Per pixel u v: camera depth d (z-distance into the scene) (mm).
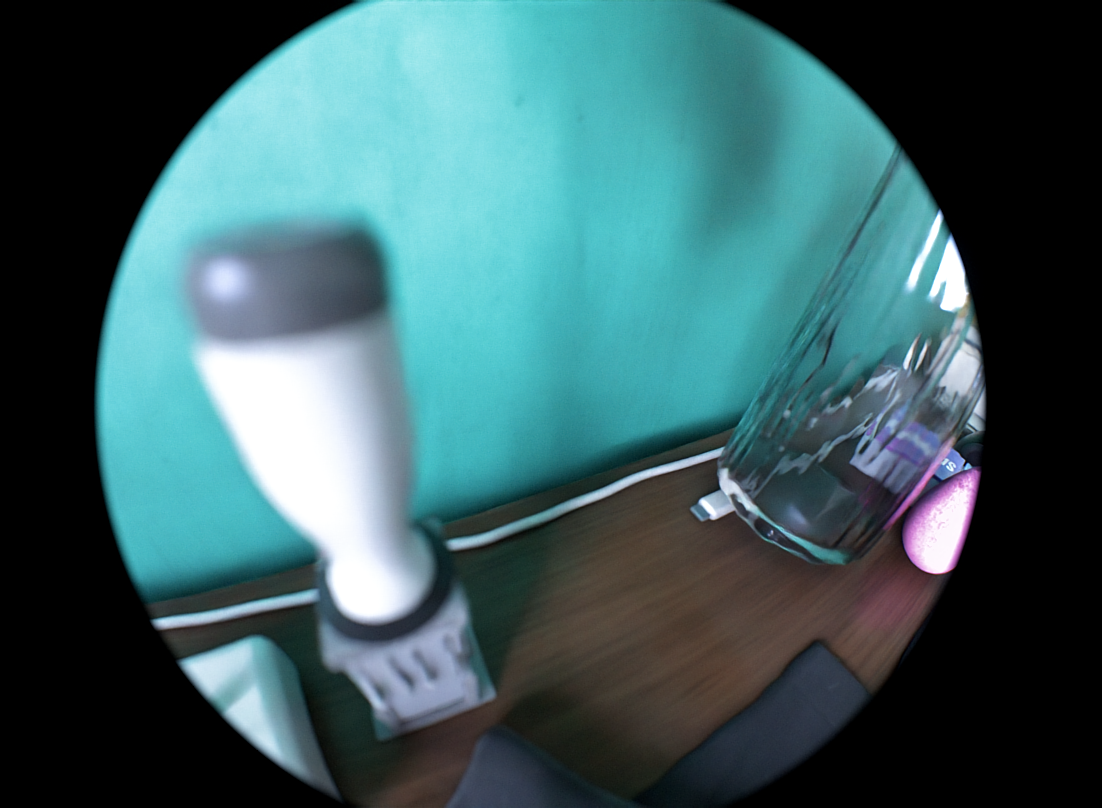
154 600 151
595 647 130
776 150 170
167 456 125
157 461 124
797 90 155
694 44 126
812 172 188
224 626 123
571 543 166
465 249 136
